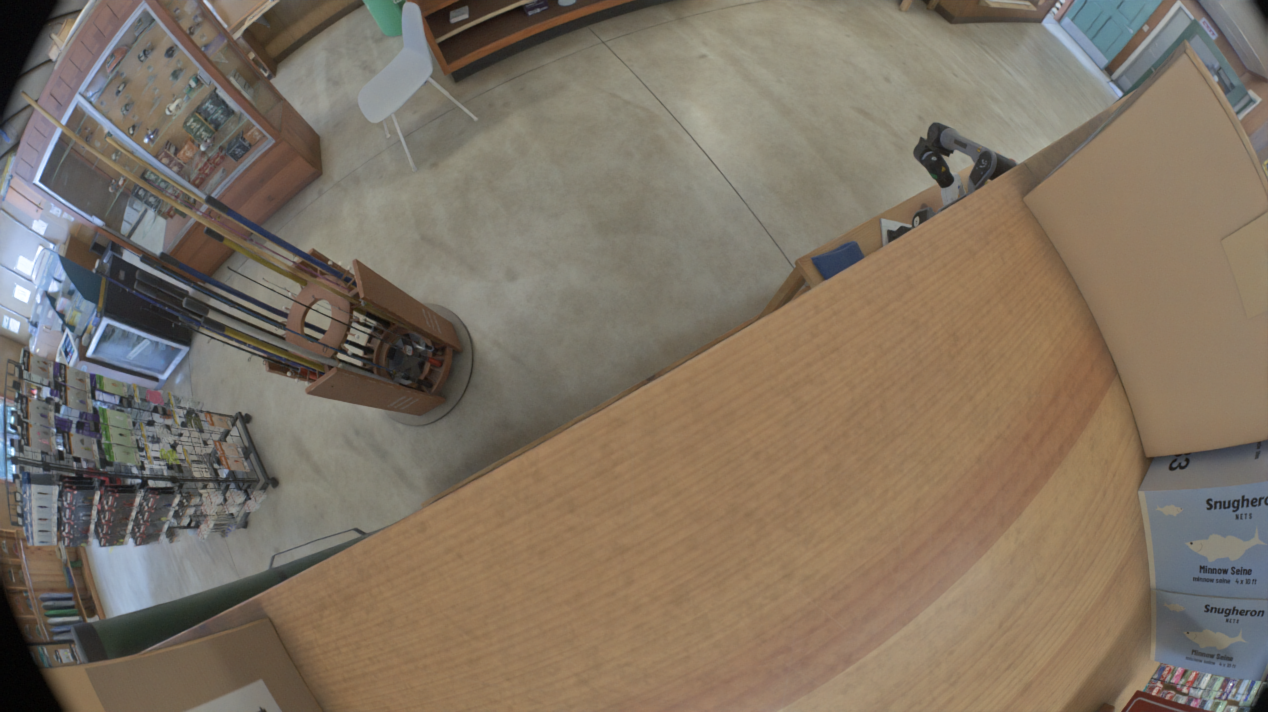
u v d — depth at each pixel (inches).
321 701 5.18
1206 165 2.38
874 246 40.18
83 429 23.83
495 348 70.13
